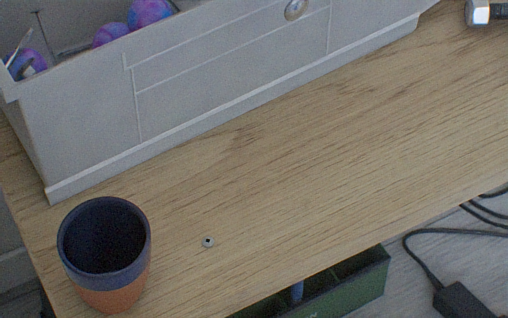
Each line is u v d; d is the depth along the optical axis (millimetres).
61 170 726
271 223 726
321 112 788
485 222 1693
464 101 794
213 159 761
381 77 809
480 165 756
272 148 767
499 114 786
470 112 787
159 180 749
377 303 1606
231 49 737
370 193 741
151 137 756
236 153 764
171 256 710
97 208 663
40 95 663
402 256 1658
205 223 726
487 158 760
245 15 719
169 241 717
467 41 832
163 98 733
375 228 725
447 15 850
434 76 810
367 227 724
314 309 1519
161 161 760
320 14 766
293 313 1489
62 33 809
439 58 821
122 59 681
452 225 1694
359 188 744
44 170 717
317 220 727
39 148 697
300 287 1472
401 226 742
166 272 702
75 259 670
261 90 789
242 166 757
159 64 705
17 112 692
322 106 791
